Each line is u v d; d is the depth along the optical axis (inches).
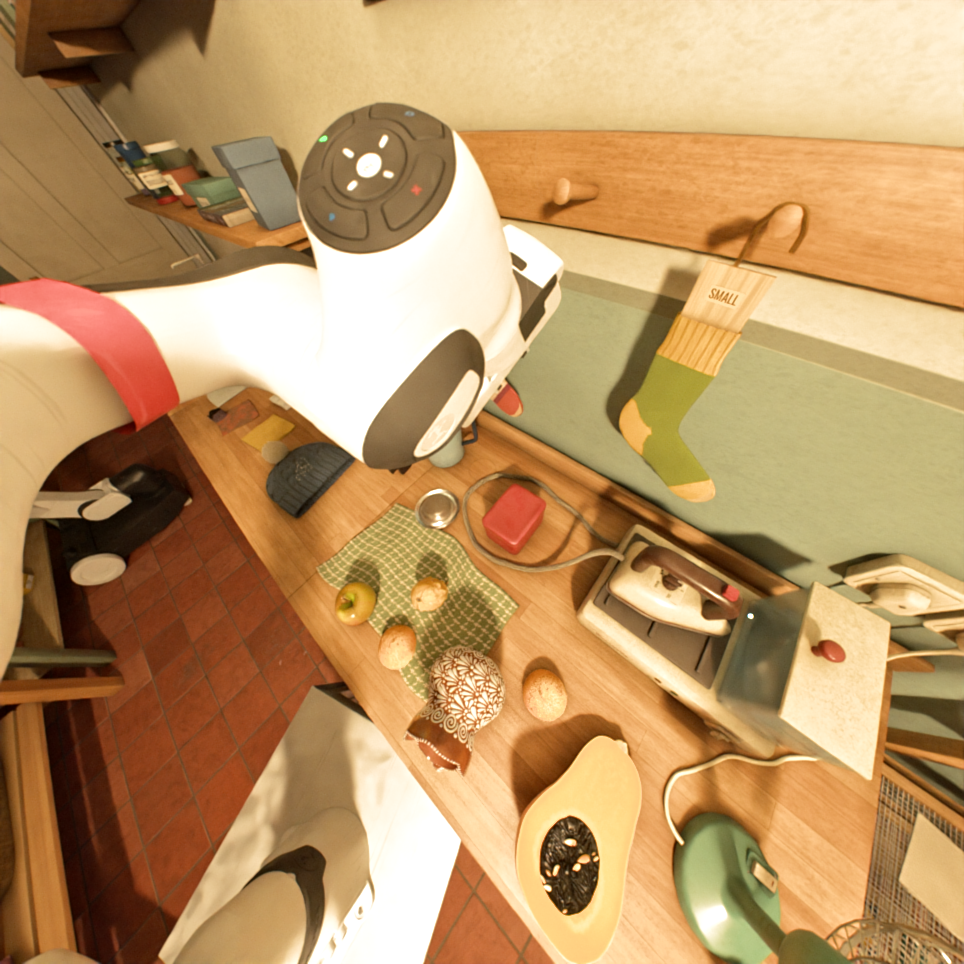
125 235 71.23
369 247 4.17
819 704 11.66
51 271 65.83
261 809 18.68
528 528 22.64
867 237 8.15
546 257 9.14
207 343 6.13
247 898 11.89
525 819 13.88
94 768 44.84
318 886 13.77
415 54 12.84
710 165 9.24
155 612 58.97
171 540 68.61
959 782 21.96
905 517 12.84
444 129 4.16
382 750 20.11
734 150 8.69
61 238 64.49
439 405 6.43
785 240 9.30
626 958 12.91
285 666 51.80
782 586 19.68
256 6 15.91
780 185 8.58
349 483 30.23
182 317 5.55
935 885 17.36
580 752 16.23
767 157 8.37
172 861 38.47
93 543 61.66
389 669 20.63
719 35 7.77
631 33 8.72
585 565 23.75
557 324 18.47
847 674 12.12
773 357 12.28
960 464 10.46
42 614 51.62
